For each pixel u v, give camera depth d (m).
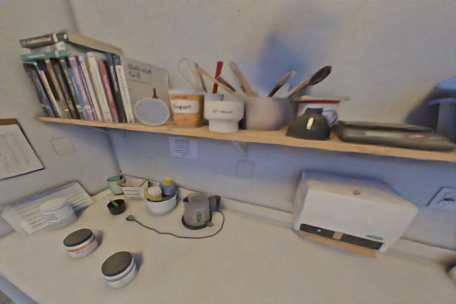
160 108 0.521
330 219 0.527
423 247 0.620
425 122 0.488
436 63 0.433
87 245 0.615
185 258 0.624
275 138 0.377
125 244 0.678
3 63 0.612
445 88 0.334
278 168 0.720
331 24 0.473
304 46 0.515
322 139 0.361
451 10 0.390
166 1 0.602
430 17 0.405
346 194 0.495
